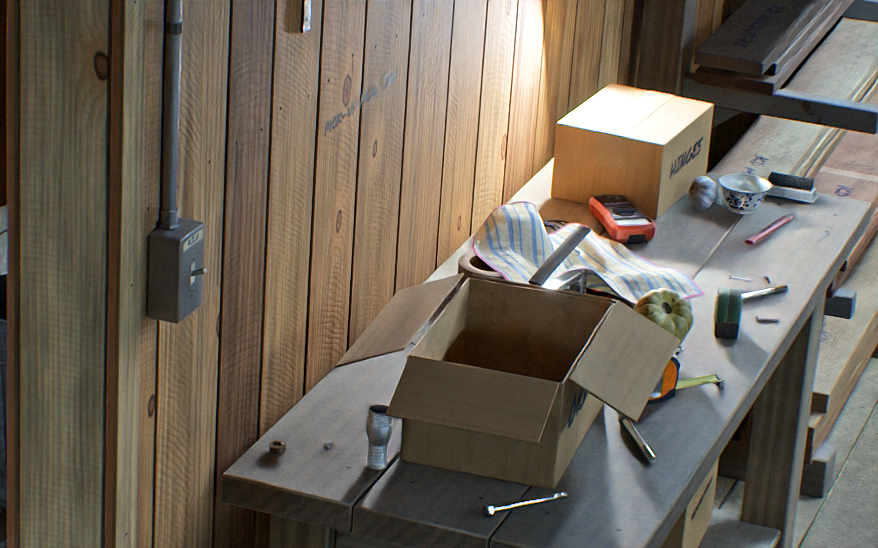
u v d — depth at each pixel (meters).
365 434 3.623
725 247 4.365
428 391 3.440
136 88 3.009
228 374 3.497
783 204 4.573
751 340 4.011
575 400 3.541
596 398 3.699
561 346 3.753
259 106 3.414
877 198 5.448
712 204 4.551
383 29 3.805
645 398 3.500
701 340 3.999
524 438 3.374
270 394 3.661
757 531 4.732
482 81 4.306
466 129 4.275
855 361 5.625
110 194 3.030
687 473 3.575
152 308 3.194
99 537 3.214
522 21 4.452
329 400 3.717
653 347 3.632
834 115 5.089
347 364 3.531
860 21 6.545
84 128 3.012
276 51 3.432
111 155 3.010
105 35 2.958
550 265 3.954
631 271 4.175
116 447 3.157
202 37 3.197
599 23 4.925
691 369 3.897
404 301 3.722
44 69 3.003
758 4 5.400
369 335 3.619
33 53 3.001
